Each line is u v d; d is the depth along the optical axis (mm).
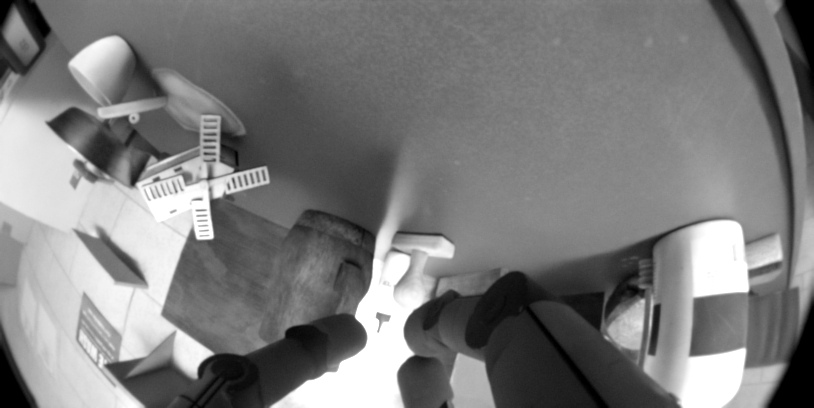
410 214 207
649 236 118
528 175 111
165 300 404
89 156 235
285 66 91
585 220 130
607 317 185
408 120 104
